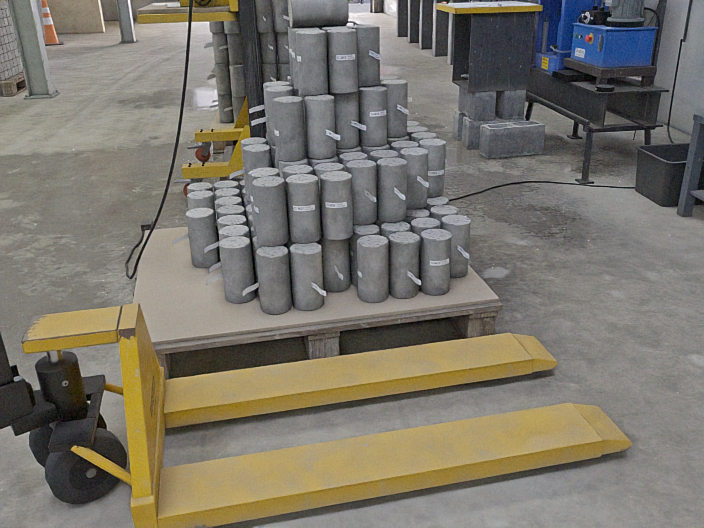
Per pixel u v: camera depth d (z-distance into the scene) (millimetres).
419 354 2015
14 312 2493
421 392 1982
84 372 2117
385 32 11871
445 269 2177
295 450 1630
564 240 3015
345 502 1540
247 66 3364
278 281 2064
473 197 3582
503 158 4265
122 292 2631
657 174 3380
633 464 1684
